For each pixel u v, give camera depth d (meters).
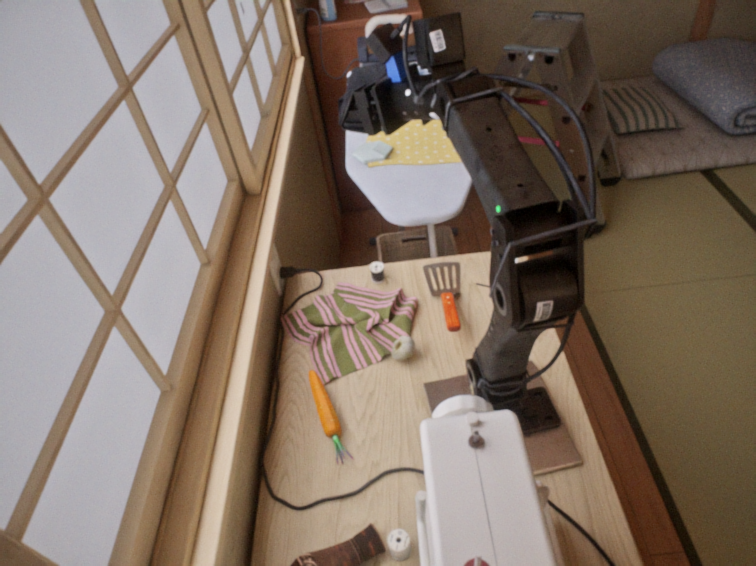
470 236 2.326
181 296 0.819
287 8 1.670
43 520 0.465
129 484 0.612
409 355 0.941
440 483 0.492
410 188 1.232
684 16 2.957
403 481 0.795
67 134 0.568
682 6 2.918
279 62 1.601
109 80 0.670
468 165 0.570
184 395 0.734
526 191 0.509
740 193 2.321
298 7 1.920
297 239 1.415
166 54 0.861
